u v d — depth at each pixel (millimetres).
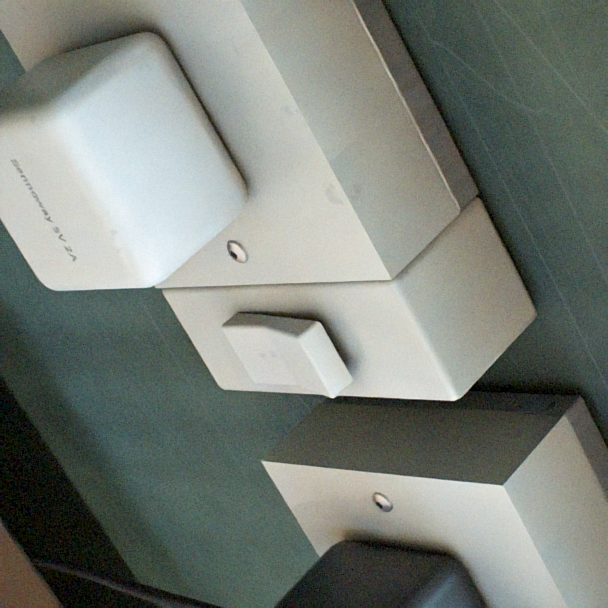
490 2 313
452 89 336
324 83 319
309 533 424
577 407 365
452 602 375
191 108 330
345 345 357
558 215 339
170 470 542
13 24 366
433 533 382
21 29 365
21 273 525
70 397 559
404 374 348
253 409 478
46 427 590
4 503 671
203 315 390
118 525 602
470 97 334
